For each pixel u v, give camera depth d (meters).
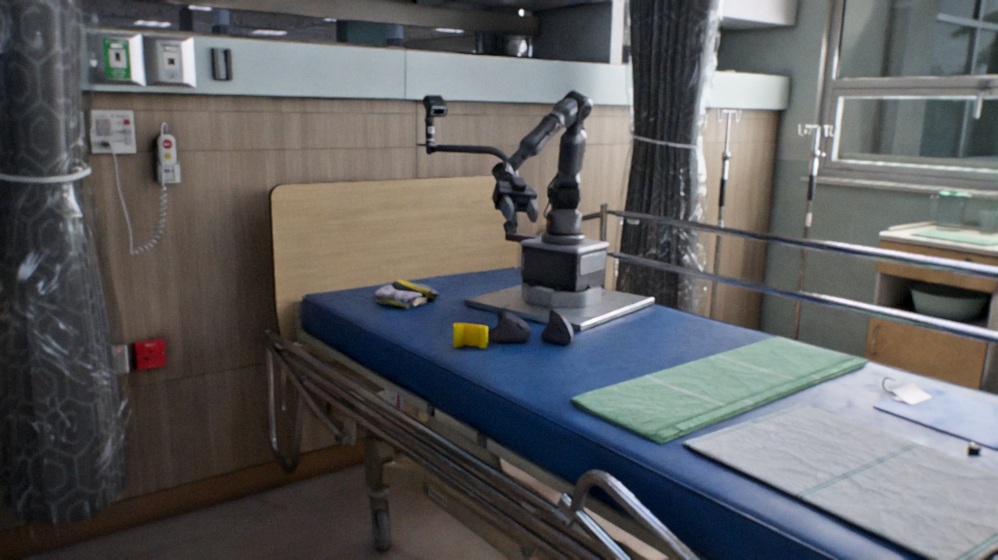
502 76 2.947
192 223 2.401
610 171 3.441
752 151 4.031
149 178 2.302
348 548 2.373
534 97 3.058
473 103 2.939
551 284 2.293
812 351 1.913
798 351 1.912
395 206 2.680
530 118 3.116
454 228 2.845
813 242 2.039
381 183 2.631
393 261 2.715
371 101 2.686
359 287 2.554
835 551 1.073
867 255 1.925
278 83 2.440
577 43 3.410
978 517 1.148
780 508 1.179
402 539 2.428
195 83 2.292
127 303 2.331
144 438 2.436
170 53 2.218
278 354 2.480
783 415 1.522
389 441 1.919
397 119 2.759
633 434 1.436
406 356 1.928
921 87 3.587
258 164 2.490
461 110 2.913
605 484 1.306
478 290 2.551
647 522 1.238
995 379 3.077
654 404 1.549
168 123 2.305
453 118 2.898
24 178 1.699
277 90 2.442
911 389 1.658
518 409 1.587
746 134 3.974
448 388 1.785
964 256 2.984
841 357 1.873
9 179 1.698
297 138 2.552
